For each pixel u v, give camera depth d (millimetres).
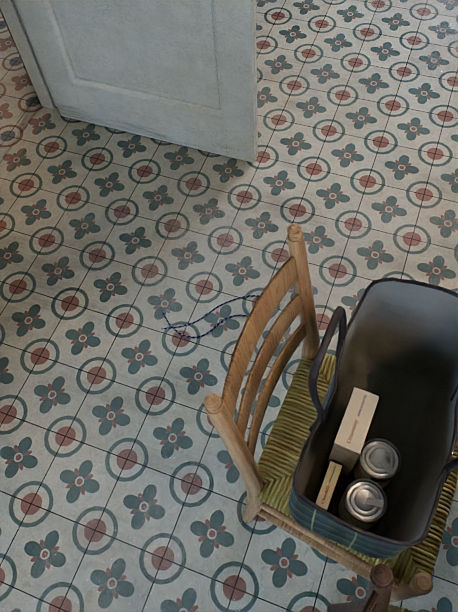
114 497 1644
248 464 1031
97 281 2001
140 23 1862
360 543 986
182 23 1804
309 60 2481
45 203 2184
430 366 1239
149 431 1731
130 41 1939
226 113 2045
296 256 1010
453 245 1986
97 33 1962
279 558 1543
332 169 2182
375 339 1252
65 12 1934
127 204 2159
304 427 1256
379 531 1141
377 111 2313
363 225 2049
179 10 1768
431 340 1163
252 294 1939
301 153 2230
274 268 1984
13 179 2251
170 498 1634
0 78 2543
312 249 2013
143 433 1729
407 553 1124
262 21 2626
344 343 1040
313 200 2116
